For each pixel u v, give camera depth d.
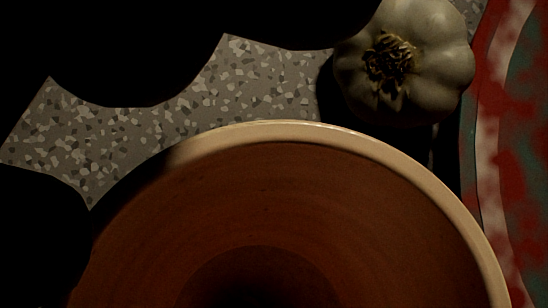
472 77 0.198
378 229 0.141
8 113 0.838
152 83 0.059
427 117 0.199
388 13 0.199
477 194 0.209
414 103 0.198
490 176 0.212
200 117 0.219
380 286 0.152
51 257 0.081
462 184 0.209
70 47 0.056
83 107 0.213
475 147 0.212
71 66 0.057
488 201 0.210
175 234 0.139
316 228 0.153
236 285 0.194
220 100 0.221
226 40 0.224
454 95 0.198
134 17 0.054
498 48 0.220
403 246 0.139
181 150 0.118
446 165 0.229
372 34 0.202
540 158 0.219
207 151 0.119
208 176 0.127
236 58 0.224
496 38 0.220
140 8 0.054
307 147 0.124
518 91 0.220
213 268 0.171
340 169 0.130
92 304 0.120
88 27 0.054
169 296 0.157
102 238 0.115
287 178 0.135
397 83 0.199
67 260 0.084
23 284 0.079
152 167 0.117
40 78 0.852
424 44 0.194
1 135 0.831
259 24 0.064
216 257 0.166
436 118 0.200
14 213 0.076
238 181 0.133
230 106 0.221
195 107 0.219
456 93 0.198
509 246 0.209
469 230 0.124
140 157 0.214
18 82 0.846
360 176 0.130
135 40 0.055
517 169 0.215
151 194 0.120
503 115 0.217
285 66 0.226
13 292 0.079
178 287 0.160
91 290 0.119
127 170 0.212
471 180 0.210
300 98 0.225
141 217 0.123
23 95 0.844
